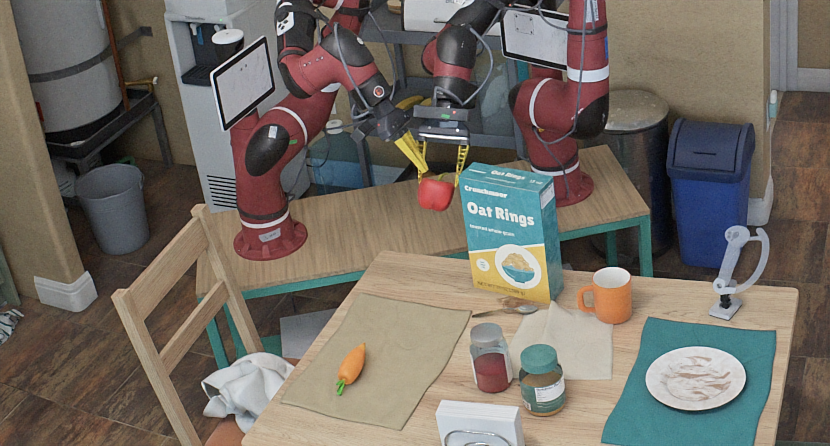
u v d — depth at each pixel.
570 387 2.106
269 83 2.796
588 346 2.229
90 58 3.952
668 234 3.869
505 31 2.988
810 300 3.580
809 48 5.027
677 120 3.746
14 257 3.428
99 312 3.441
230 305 2.523
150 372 2.155
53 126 3.895
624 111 3.686
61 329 3.327
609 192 3.105
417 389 2.087
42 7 3.750
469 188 2.328
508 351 2.092
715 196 3.647
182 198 4.204
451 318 2.313
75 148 3.843
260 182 2.702
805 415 3.050
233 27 3.714
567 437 1.969
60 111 3.889
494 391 2.082
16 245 3.401
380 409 2.026
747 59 3.812
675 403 2.029
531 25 2.933
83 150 3.869
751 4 3.738
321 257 2.787
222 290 2.483
